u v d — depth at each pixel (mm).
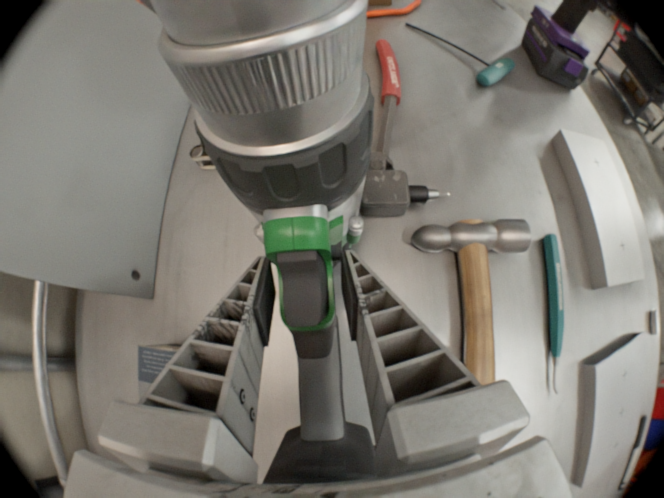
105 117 178
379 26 301
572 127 233
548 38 214
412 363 55
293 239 76
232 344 73
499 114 242
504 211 210
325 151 59
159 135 238
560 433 147
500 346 180
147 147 224
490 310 170
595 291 180
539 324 180
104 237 177
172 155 253
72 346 233
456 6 323
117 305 215
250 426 58
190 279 216
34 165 115
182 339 202
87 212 164
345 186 78
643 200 1063
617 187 182
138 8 187
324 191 73
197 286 214
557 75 239
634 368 133
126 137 201
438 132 238
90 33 138
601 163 192
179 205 238
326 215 82
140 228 212
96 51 153
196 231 228
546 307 183
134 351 201
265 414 181
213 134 57
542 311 183
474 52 276
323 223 79
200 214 233
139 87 212
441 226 193
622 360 140
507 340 180
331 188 74
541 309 183
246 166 59
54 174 134
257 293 84
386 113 228
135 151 211
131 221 204
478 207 213
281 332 198
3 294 132
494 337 182
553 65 226
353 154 66
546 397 161
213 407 60
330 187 73
